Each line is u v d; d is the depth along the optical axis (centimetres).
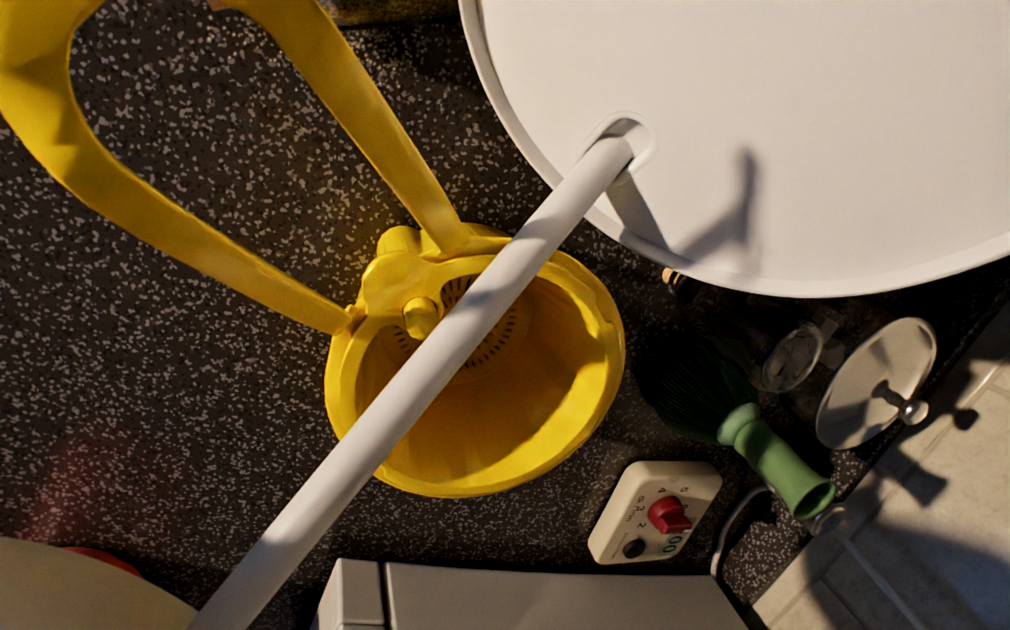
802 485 23.7
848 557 37.9
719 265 19.6
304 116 20.9
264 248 23.0
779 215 16.7
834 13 11.8
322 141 21.6
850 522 38.5
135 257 21.5
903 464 36.2
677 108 16.0
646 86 16.0
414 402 15.5
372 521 32.6
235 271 13.3
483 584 34.3
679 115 16.1
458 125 22.9
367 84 11.1
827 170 14.7
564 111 18.4
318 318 16.8
